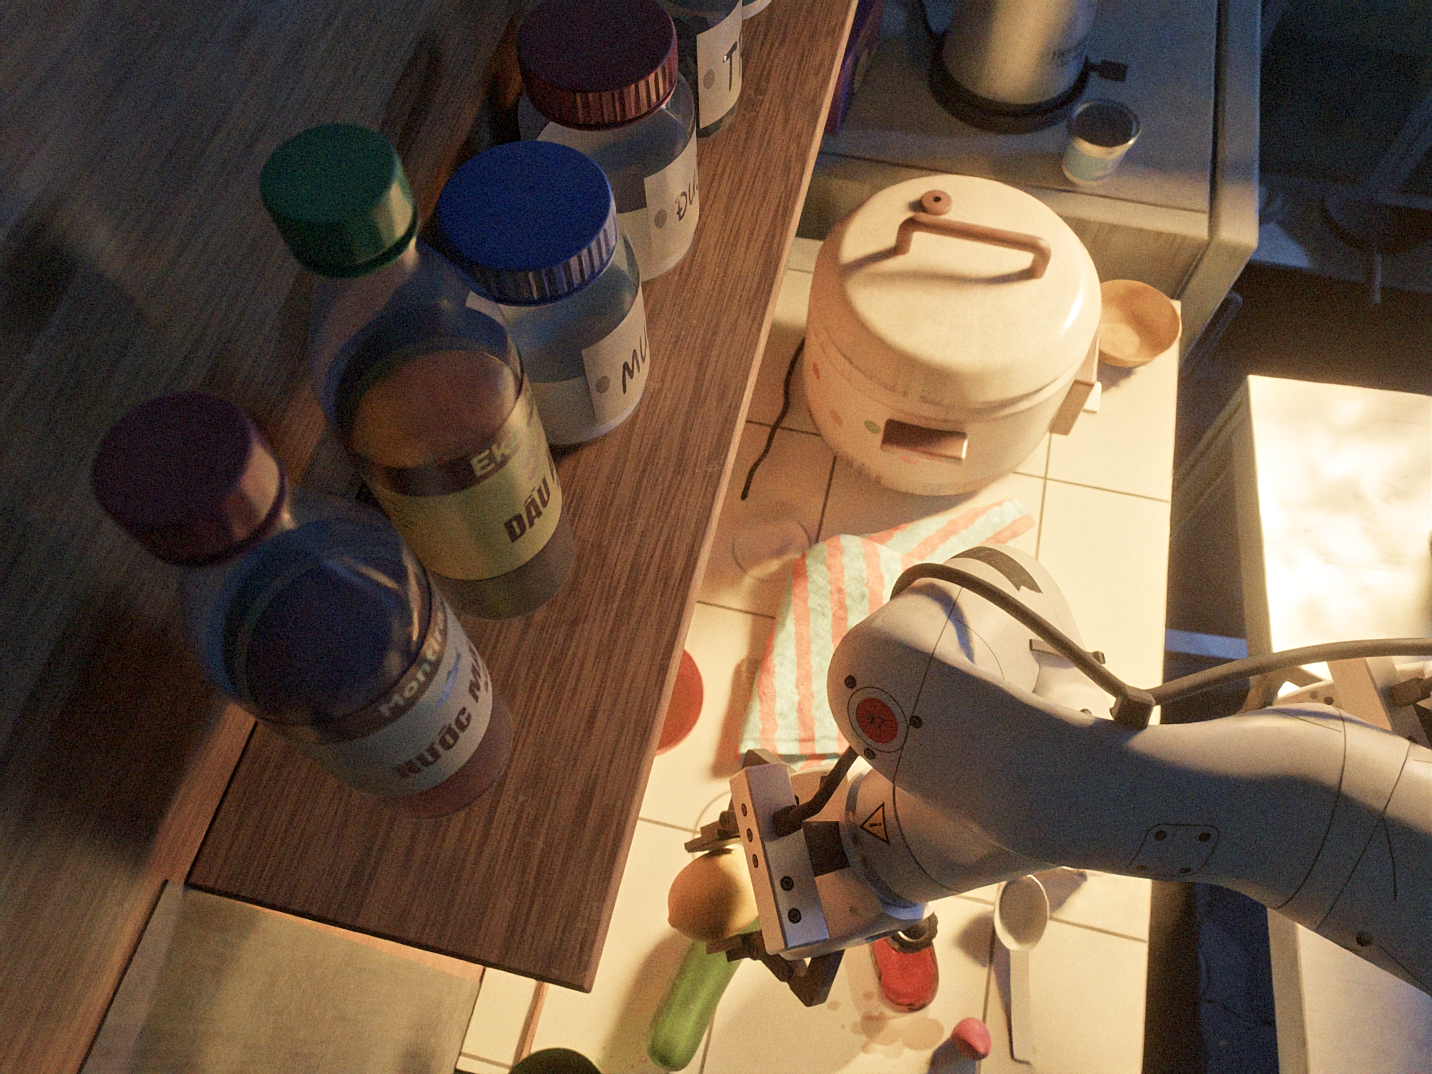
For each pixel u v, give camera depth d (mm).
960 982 805
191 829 375
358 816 385
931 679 421
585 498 444
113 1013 349
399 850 380
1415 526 994
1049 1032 788
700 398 465
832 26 574
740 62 516
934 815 502
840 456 983
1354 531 993
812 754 871
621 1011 800
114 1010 349
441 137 458
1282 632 949
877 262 862
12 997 302
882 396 859
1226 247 1087
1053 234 874
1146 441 1018
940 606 454
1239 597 1805
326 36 358
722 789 875
